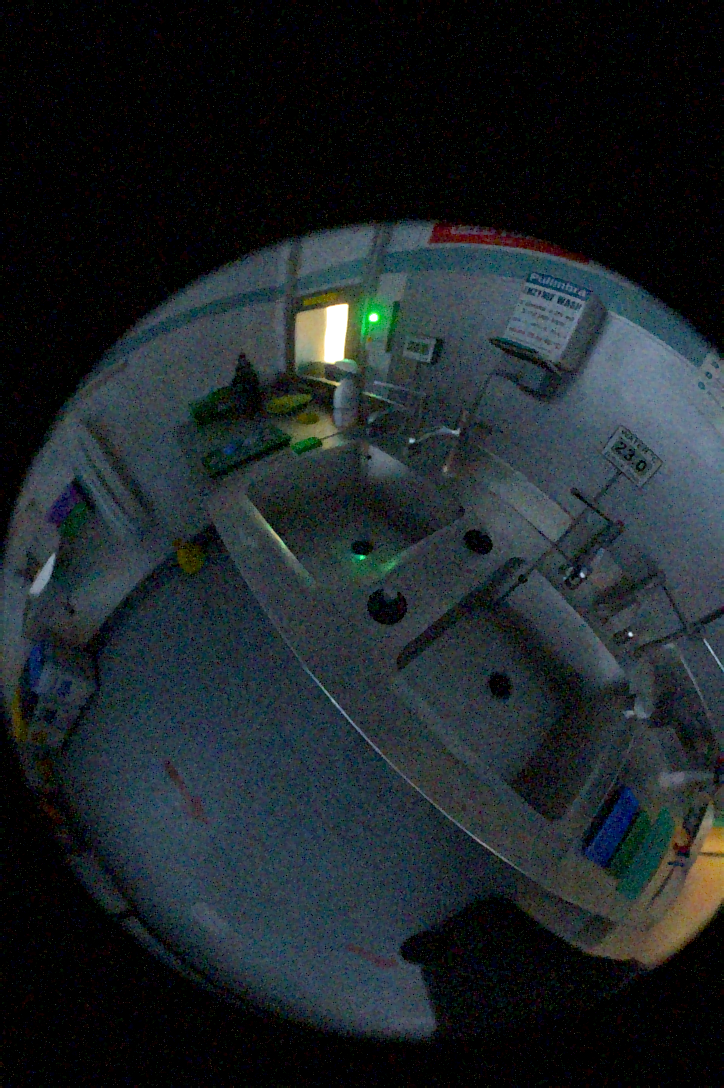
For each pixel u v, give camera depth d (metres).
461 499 0.583
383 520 0.845
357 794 1.055
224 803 0.884
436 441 0.621
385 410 0.449
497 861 0.989
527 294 0.112
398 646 0.415
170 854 0.619
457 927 0.689
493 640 0.741
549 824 0.334
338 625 0.412
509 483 0.565
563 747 0.539
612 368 0.186
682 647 0.423
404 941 0.695
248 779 0.971
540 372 0.252
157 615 1.148
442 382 0.465
